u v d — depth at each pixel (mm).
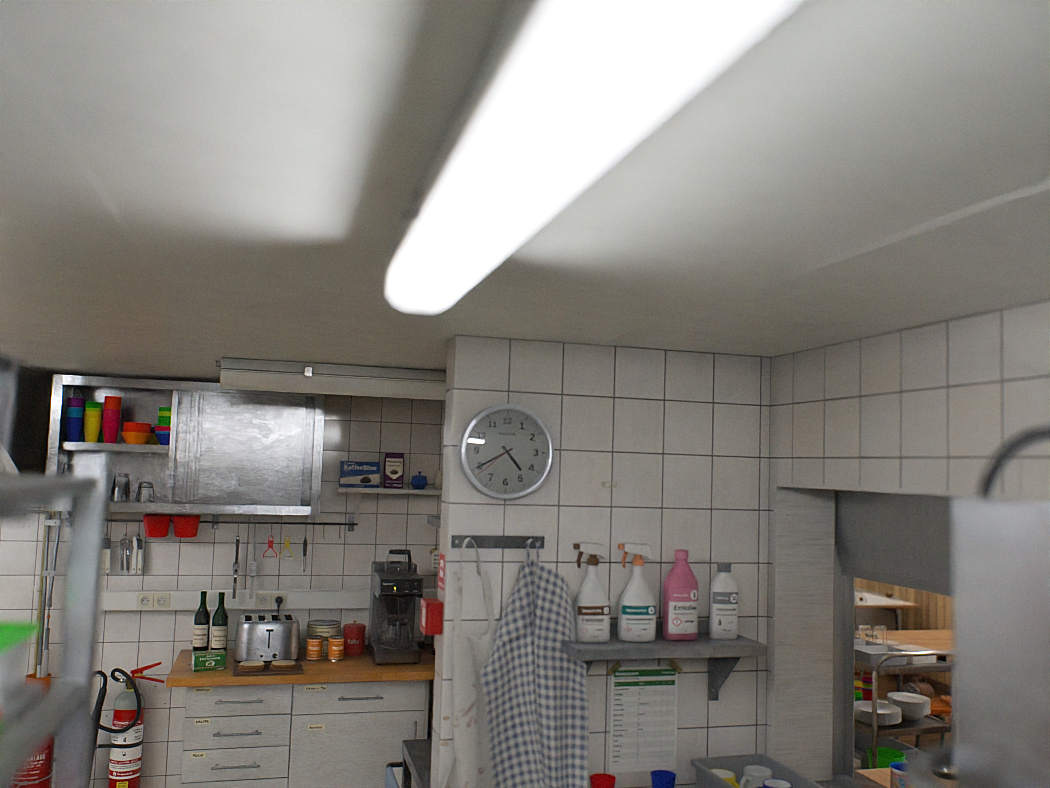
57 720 1085
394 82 877
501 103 734
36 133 1047
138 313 2364
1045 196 1155
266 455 4290
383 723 4134
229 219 1401
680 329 2333
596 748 2588
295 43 801
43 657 4206
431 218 1067
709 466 2737
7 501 836
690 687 2675
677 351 2735
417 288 1334
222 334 2715
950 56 785
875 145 1001
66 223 1458
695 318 2160
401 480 4683
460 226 989
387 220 1377
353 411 4760
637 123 671
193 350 3142
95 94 930
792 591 2738
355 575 4710
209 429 4231
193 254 1652
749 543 2756
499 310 2138
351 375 3430
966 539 1044
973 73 816
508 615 2473
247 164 1136
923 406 2137
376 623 4485
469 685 2453
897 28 739
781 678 2710
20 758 928
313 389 3400
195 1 733
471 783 2418
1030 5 697
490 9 730
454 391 2547
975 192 1152
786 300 1901
